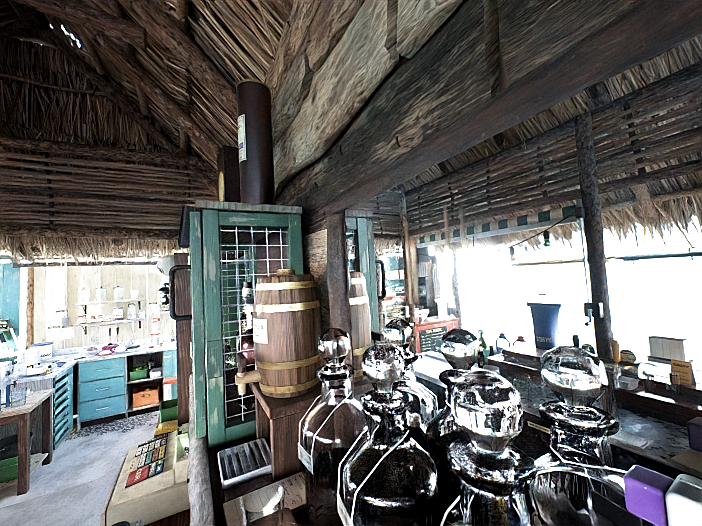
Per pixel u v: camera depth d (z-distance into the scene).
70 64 2.286
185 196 2.519
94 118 2.332
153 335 4.880
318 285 0.664
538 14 0.268
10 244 2.491
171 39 1.314
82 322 4.352
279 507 0.415
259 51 1.215
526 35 0.276
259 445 0.559
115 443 3.537
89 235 2.189
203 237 0.601
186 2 1.222
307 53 0.678
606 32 0.172
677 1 0.147
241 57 1.322
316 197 0.724
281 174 0.892
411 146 0.426
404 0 0.387
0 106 2.100
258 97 0.754
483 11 0.310
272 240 0.922
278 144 0.970
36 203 2.280
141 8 1.276
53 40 2.178
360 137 0.537
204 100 1.789
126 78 2.104
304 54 0.703
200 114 1.991
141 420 4.105
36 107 2.196
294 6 0.800
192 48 1.333
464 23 0.331
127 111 2.354
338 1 0.546
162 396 4.656
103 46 1.745
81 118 2.325
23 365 3.137
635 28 0.161
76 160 2.197
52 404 3.344
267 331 0.519
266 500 0.430
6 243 2.446
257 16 1.101
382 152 0.484
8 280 4.187
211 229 0.609
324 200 0.693
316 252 0.691
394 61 0.421
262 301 0.531
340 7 0.545
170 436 1.485
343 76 0.539
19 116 2.157
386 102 0.465
